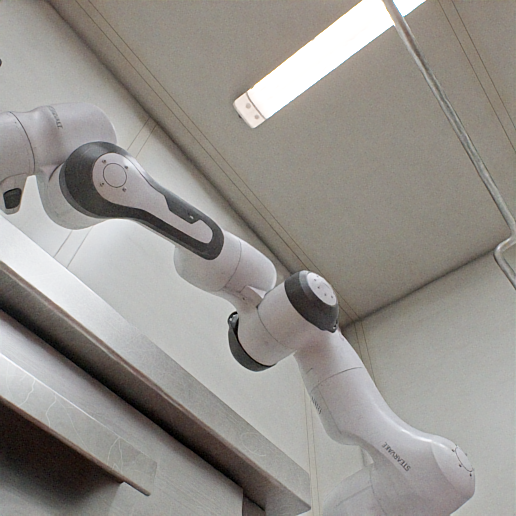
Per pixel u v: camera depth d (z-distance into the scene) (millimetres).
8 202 672
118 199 624
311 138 2431
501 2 2084
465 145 1958
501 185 2550
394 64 2231
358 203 2624
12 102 1539
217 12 2127
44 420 269
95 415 343
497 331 2373
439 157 2472
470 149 1964
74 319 340
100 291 1415
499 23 2129
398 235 2729
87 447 283
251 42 2191
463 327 2519
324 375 826
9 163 630
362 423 771
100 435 294
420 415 2315
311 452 1953
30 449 291
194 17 2140
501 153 2454
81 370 354
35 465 288
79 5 2123
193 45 2203
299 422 2002
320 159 2491
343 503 759
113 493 322
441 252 2785
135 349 375
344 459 2169
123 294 1495
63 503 290
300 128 2404
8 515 261
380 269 2858
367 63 2231
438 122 2374
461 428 2140
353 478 779
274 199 2621
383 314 2967
